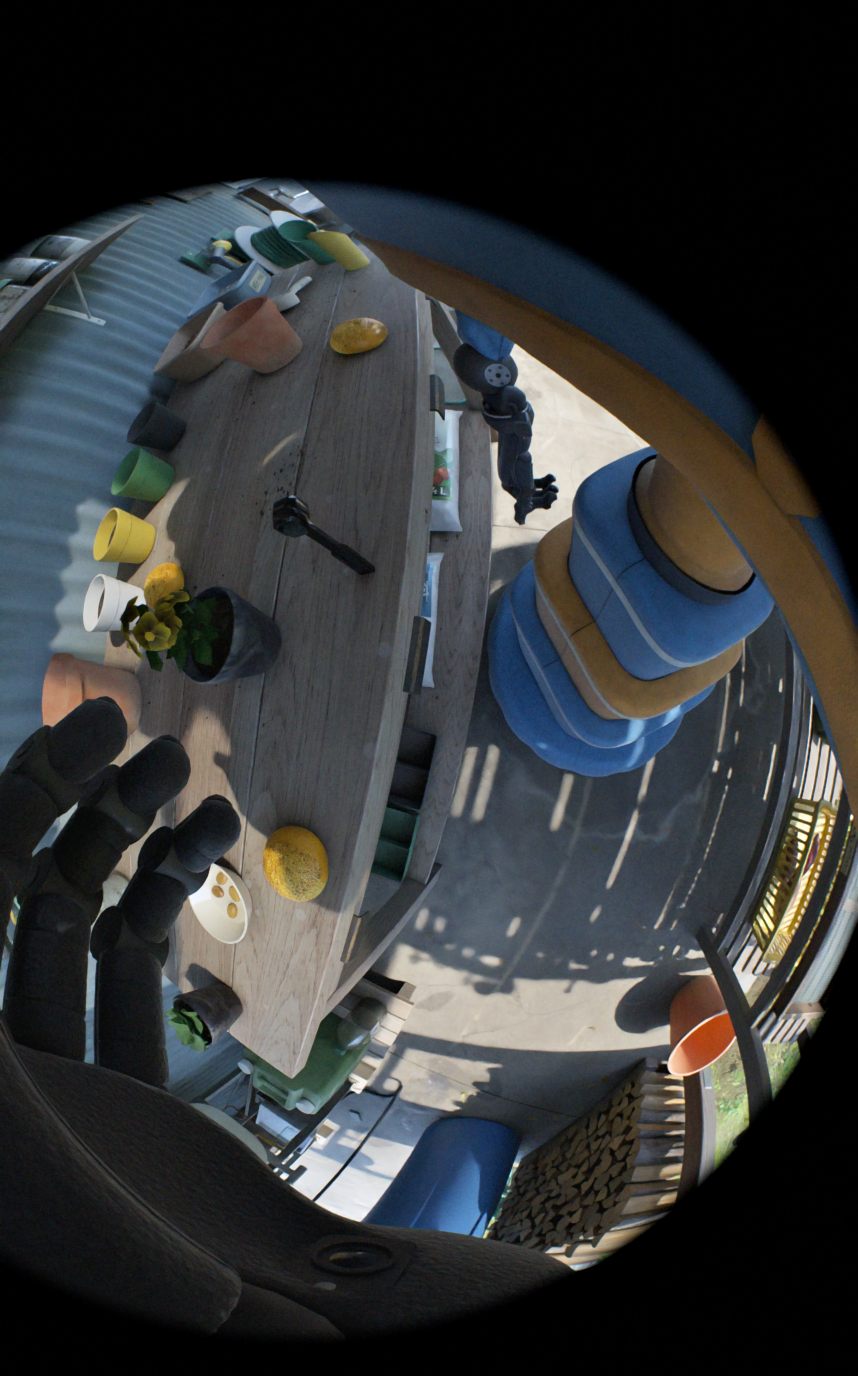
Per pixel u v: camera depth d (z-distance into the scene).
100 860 0.078
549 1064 0.786
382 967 1.206
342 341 0.218
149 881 0.087
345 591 0.301
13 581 0.427
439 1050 1.067
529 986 0.872
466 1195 0.519
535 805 0.870
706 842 0.528
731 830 0.466
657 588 0.158
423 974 1.107
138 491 0.425
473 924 0.995
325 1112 1.063
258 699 0.373
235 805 0.410
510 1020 0.903
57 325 0.184
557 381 0.505
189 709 0.444
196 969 0.514
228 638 0.311
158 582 0.415
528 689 0.711
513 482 0.314
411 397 0.222
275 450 0.326
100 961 0.074
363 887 0.473
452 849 1.030
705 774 0.534
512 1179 0.621
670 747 0.607
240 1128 0.885
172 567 0.417
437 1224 0.407
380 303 0.189
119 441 0.456
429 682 0.845
